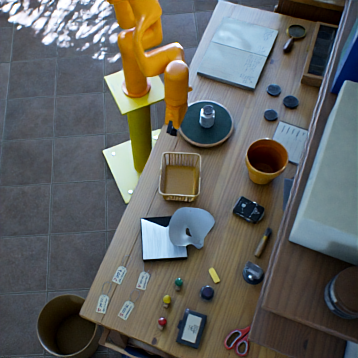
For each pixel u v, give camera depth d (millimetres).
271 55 1953
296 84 1879
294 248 873
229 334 1465
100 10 3226
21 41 3153
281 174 1709
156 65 1421
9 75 3032
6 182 2680
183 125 1801
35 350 2258
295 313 822
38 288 2392
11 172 2707
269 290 842
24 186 2662
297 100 1836
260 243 1580
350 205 782
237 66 1917
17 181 2678
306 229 814
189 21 3121
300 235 842
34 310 2344
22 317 2333
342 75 967
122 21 1701
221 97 1878
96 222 2530
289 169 1715
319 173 812
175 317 1512
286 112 1825
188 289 1548
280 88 1868
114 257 1616
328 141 838
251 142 1777
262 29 2014
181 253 1582
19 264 2457
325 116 995
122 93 2033
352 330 802
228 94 1882
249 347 1455
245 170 1726
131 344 2095
